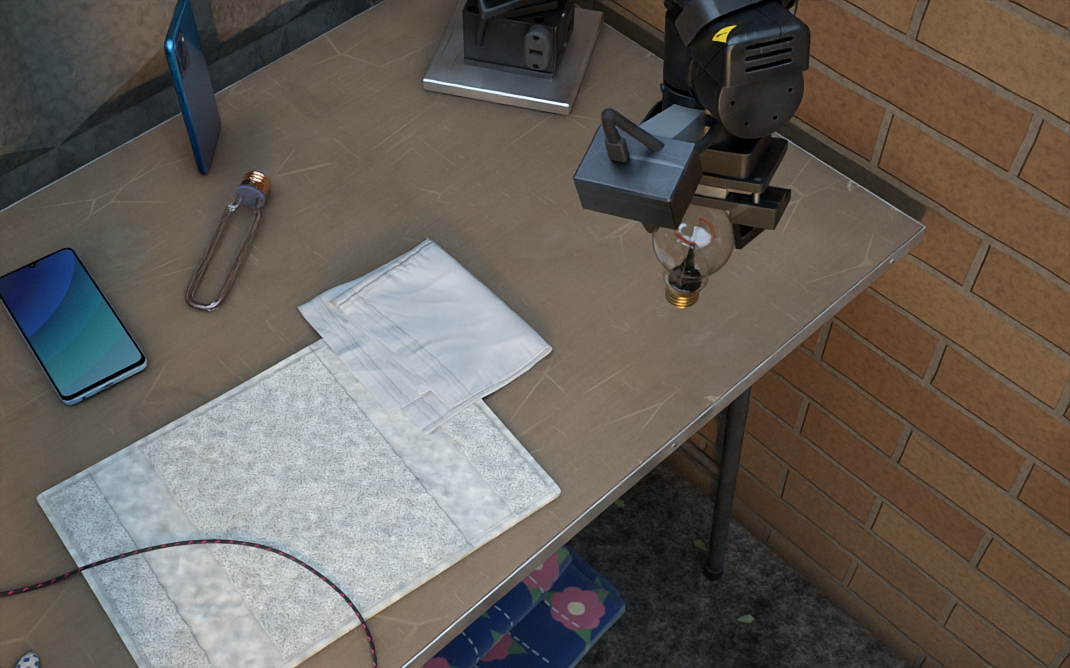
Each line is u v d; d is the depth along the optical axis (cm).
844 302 119.5
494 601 101.4
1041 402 130.0
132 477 106.0
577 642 167.5
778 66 78.0
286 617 98.3
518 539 102.8
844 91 126.0
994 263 124.1
